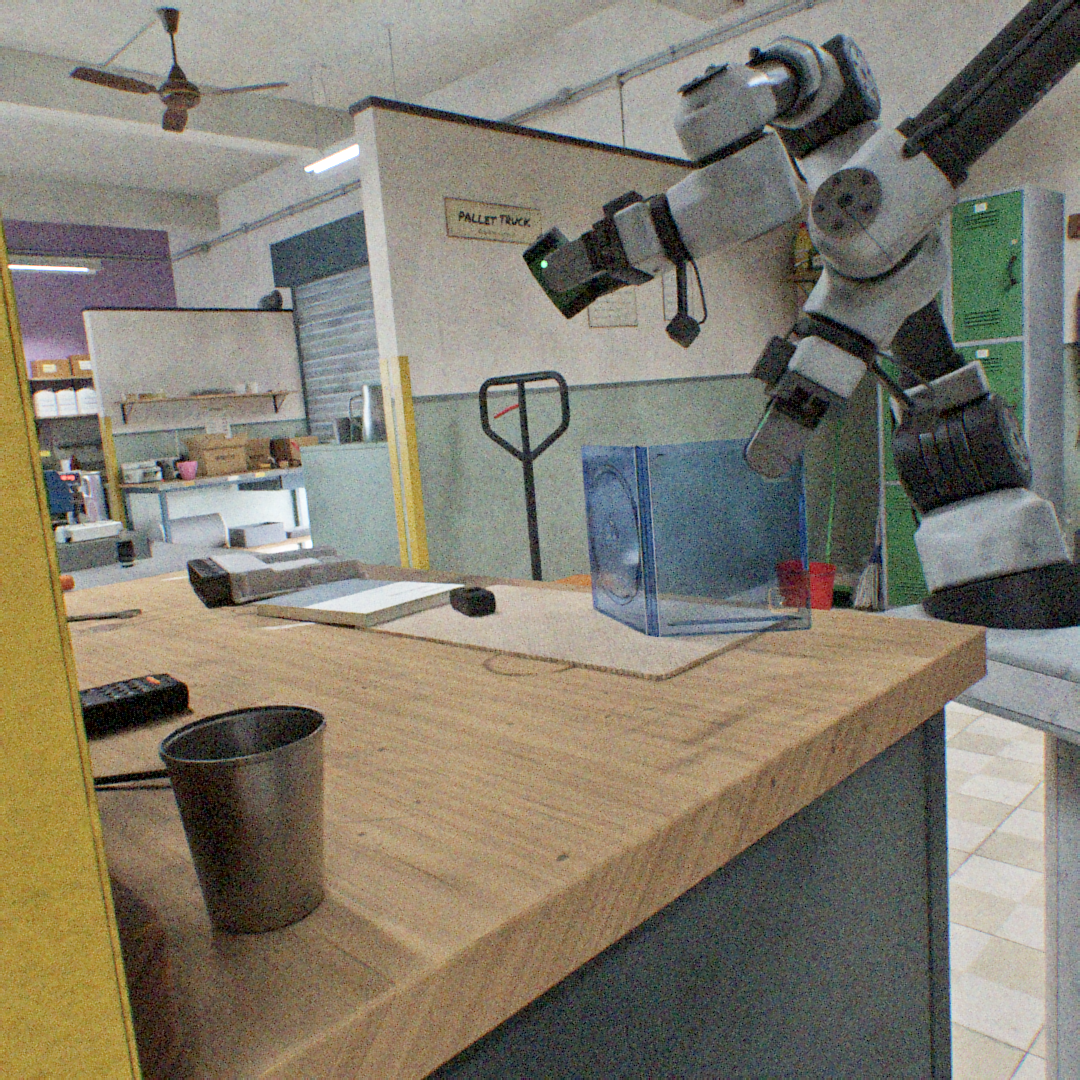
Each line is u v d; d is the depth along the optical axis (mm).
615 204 903
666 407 4085
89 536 1687
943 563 1097
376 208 3012
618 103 5401
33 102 5293
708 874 547
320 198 7661
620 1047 495
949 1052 826
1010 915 1901
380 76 6119
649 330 3977
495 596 1073
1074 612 1026
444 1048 378
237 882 399
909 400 779
